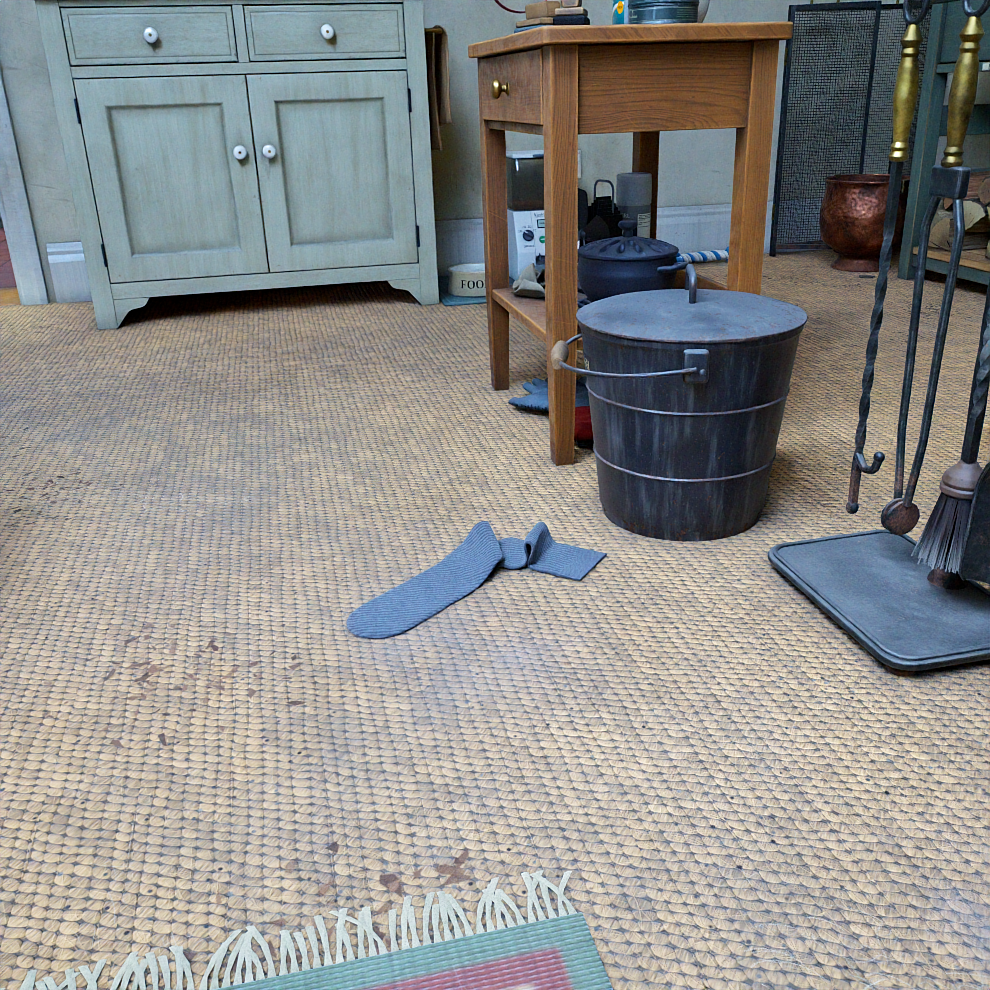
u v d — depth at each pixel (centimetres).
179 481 149.1
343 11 235.9
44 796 82.2
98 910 70.4
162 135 237.3
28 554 126.5
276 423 174.2
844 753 84.3
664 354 112.5
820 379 189.8
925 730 87.0
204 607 111.9
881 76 319.4
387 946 66.6
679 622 105.7
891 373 192.3
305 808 79.8
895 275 287.4
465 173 300.4
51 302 286.8
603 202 169.8
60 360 221.6
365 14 237.2
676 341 110.9
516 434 164.9
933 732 86.7
